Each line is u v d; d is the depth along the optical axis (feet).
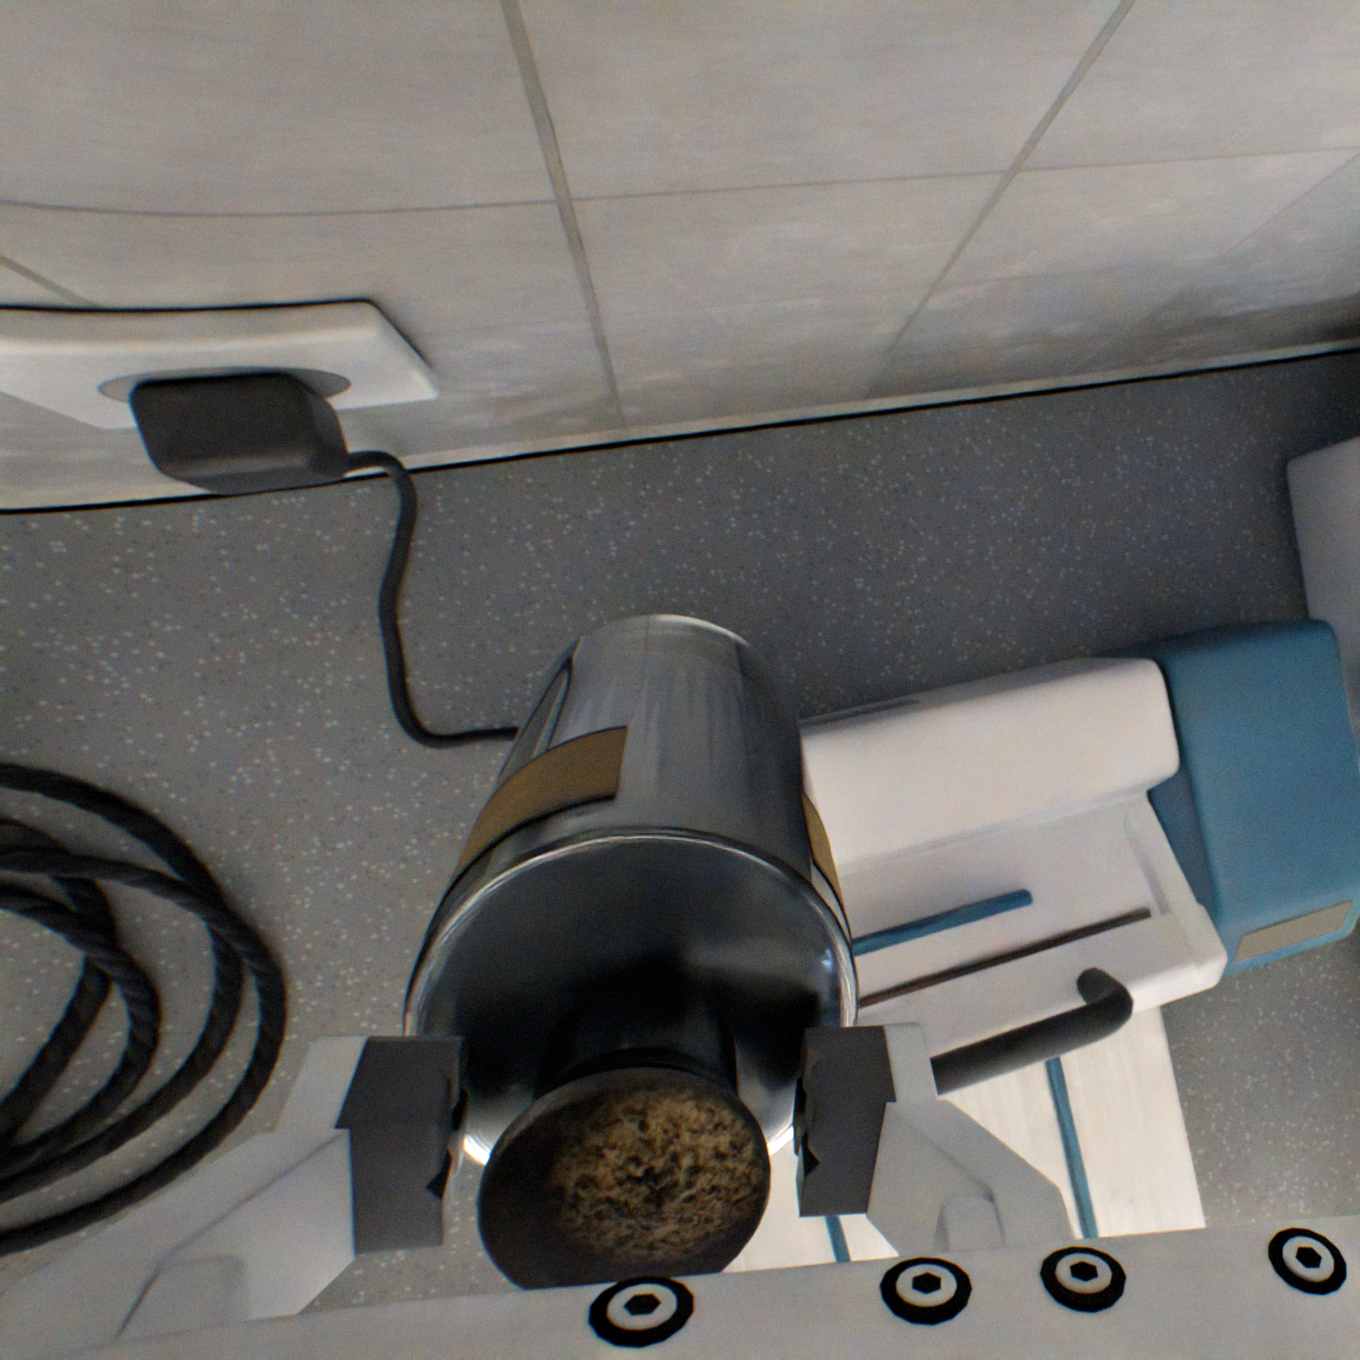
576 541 1.783
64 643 1.591
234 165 0.745
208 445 1.033
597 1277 0.431
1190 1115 2.216
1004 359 1.759
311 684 1.683
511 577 1.758
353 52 0.638
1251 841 1.768
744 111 0.783
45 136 0.705
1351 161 1.129
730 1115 0.432
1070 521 2.040
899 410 2.211
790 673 1.902
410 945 1.753
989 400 2.279
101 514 1.592
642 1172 0.416
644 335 1.281
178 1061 1.669
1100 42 0.779
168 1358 0.314
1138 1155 1.928
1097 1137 1.901
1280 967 2.257
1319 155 1.094
